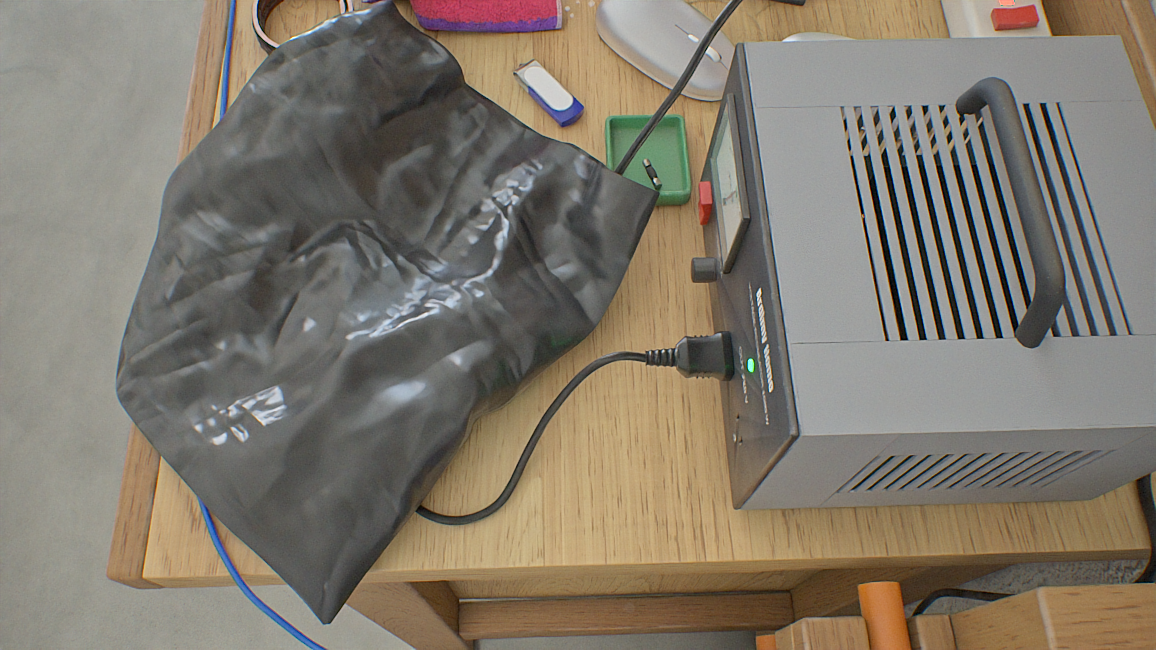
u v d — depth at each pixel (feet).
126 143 5.362
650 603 3.578
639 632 3.676
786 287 1.271
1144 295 1.271
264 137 1.779
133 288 4.969
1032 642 1.234
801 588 3.458
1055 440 1.235
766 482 1.399
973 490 1.487
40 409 4.678
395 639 4.229
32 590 4.306
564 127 1.920
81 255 5.050
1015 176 1.239
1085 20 1.907
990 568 2.346
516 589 3.420
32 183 5.242
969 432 1.189
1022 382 1.216
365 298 1.655
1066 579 2.142
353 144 1.785
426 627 3.174
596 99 1.951
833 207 1.326
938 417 1.194
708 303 1.752
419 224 1.782
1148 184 1.347
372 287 1.673
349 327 1.614
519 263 1.660
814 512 1.586
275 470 1.532
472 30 1.997
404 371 1.576
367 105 1.791
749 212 1.379
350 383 1.561
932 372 1.220
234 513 1.529
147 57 5.628
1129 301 1.266
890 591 1.500
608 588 3.467
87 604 4.282
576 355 1.705
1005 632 1.306
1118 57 1.446
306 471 1.528
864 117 1.393
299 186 1.760
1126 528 1.579
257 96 1.803
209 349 1.684
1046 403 1.204
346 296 1.658
